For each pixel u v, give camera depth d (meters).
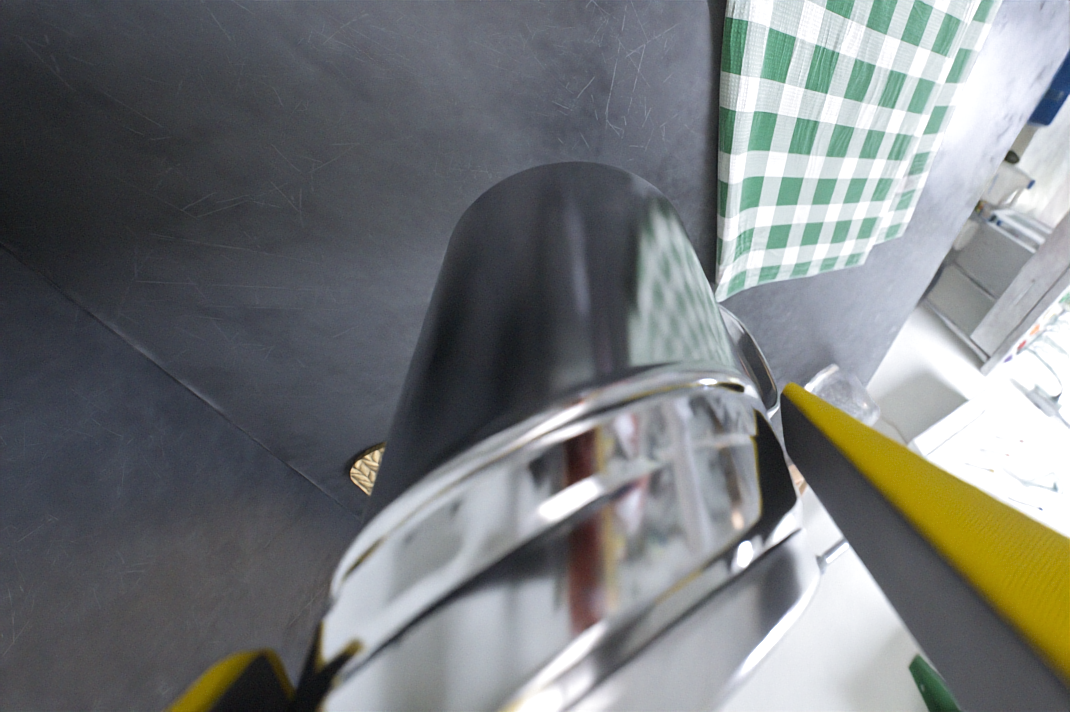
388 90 0.104
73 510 0.090
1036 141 2.386
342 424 0.156
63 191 0.085
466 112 0.117
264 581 0.137
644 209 0.076
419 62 0.104
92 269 0.094
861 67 0.188
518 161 0.133
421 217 0.127
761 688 0.674
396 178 0.117
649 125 0.150
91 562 0.093
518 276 0.052
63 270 0.092
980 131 0.293
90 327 0.097
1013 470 1.188
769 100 0.171
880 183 0.258
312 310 0.126
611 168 0.082
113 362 0.101
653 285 0.058
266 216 0.106
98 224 0.090
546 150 0.136
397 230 0.125
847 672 0.719
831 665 0.722
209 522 0.120
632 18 0.126
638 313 0.052
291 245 0.113
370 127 0.107
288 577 0.146
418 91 0.108
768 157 0.191
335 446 0.160
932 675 0.708
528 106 0.125
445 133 0.117
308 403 0.143
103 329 0.099
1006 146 0.333
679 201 0.180
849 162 0.227
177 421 0.114
